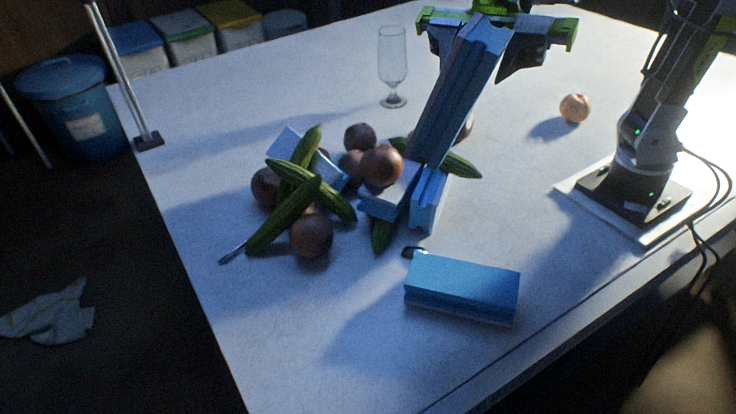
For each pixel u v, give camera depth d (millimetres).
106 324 1584
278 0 2776
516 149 998
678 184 845
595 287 715
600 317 695
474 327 673
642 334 1443
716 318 1471
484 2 534
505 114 1107
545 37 501
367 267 771
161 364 1457
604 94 1151
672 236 785
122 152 2387
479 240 803
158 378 1422
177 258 1799
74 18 2277
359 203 811
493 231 817
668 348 1403
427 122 519
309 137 845
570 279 729
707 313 1486
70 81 2039
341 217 832
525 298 706
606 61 1286
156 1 2430
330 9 2989
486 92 1192
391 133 1072
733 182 879
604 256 760
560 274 737
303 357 652
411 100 1182
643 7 3474
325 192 814
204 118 1172
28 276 1771
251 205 907
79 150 2252
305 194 760
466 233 817
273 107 1195
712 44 641
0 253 1875
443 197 846
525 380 654
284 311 713
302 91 1252
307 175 814
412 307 706
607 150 977
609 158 939
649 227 789
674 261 748
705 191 864
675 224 791
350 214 826
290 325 693
